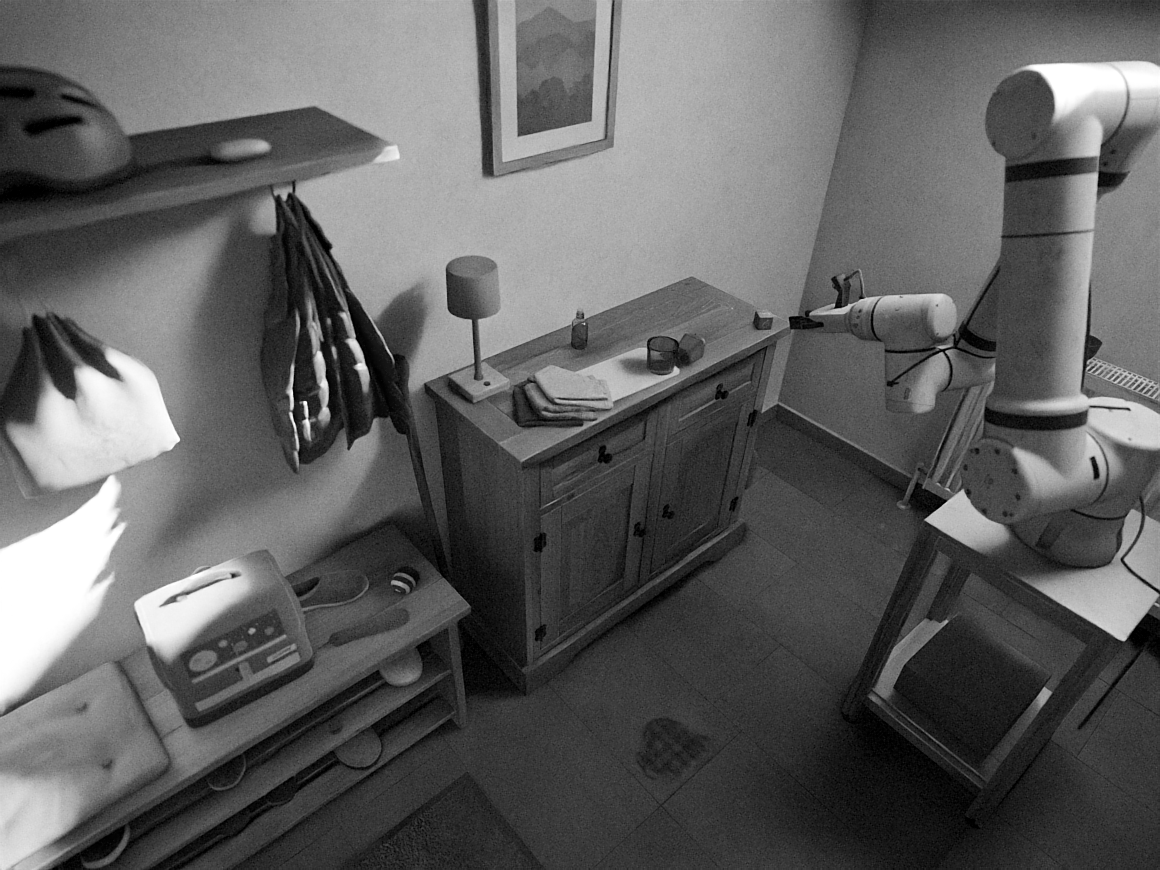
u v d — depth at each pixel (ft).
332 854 5.471
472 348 5.819
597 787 5.924
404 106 4.501
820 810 5.834
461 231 5.217
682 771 6.050
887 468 8.902
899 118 7.249
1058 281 3.962
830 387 9.114
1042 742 4.973
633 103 5.691
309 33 3.959
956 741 5.797
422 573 5.641
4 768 4.242
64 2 3.253
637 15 5.316
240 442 4.872
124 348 4.113
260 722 4.645
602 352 5.976
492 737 6.233
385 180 4.653
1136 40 5.688
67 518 4.362
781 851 5.584
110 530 4.573
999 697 5.737
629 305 6.614
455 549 6.633
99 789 4.181
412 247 5.017
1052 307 4.002
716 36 5.925
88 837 4.084
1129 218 6.157
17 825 4.017
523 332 6.104
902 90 7.127
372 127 4.433
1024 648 7.113
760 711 6.499
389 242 4.883
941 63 6.778
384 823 5.657
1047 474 4.168
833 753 6.212
